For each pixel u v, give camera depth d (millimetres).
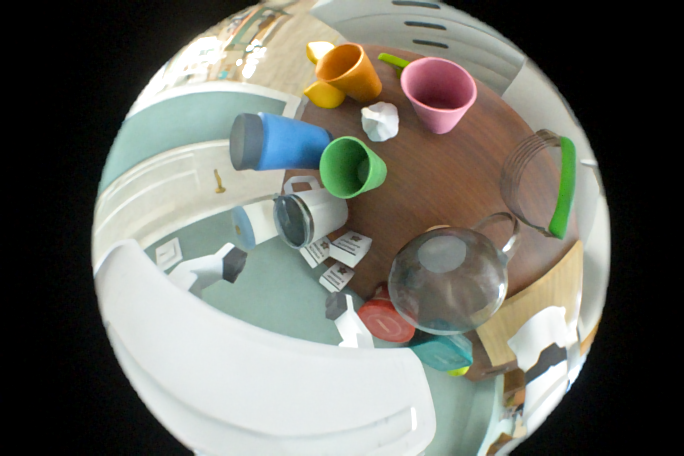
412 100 75
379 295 255
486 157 110
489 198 131
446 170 151
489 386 210
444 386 264
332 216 207
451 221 177
